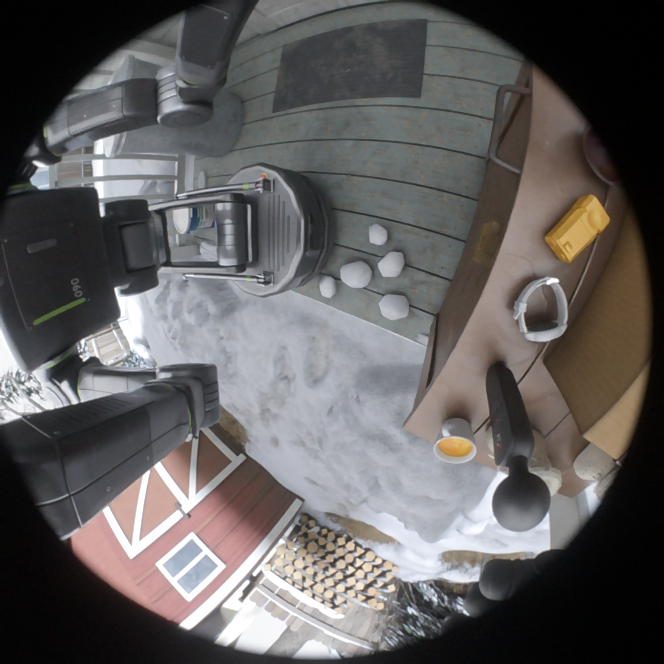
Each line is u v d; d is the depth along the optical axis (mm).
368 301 843
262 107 734
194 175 1164
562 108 70
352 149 641
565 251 120
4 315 113
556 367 153
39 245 157
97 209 250
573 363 128
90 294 272
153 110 177
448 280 646
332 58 490
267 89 679
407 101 470
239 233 662
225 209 605
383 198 662
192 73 129
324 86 567
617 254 86
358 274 751
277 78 629
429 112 455
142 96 153
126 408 111
